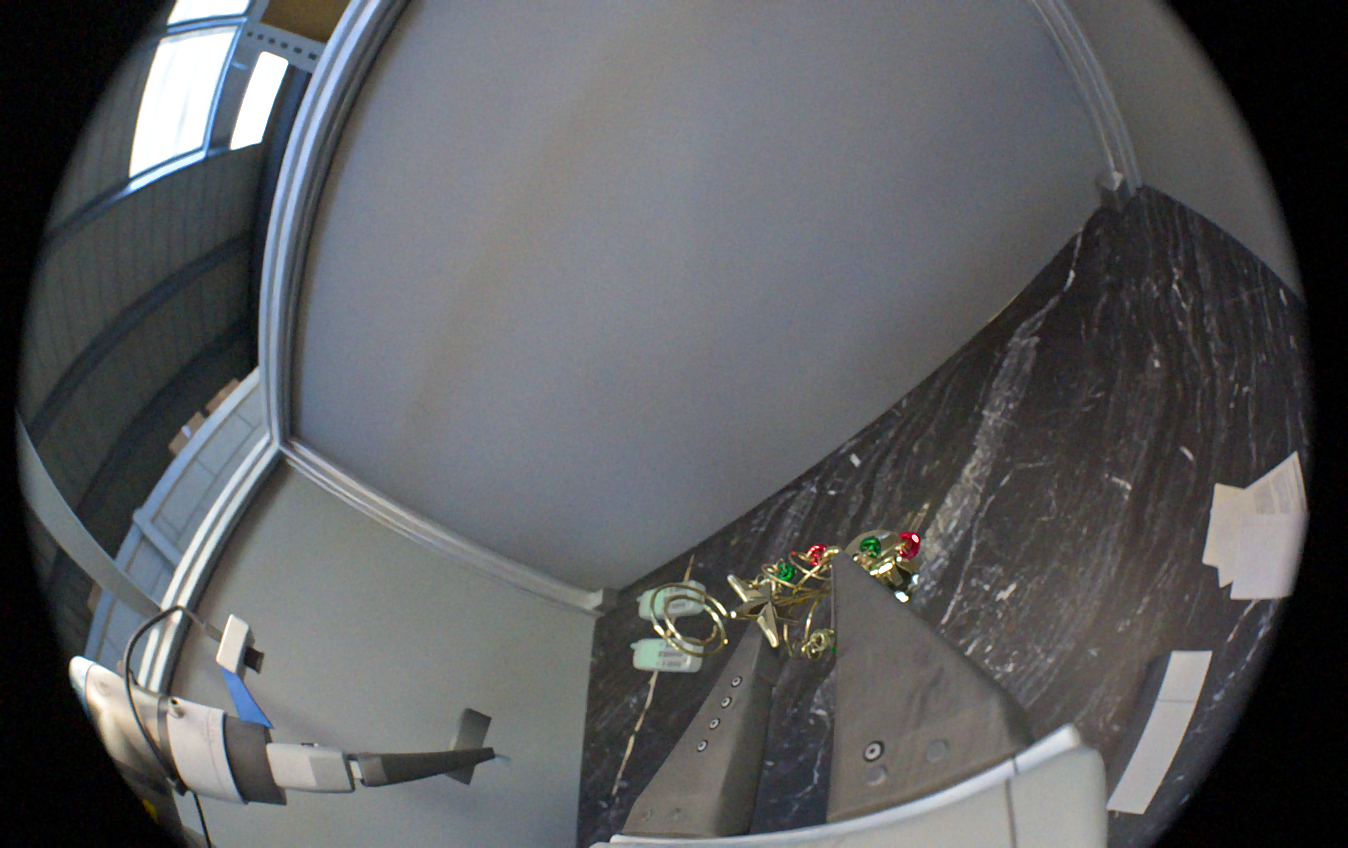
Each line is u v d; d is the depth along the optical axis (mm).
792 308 374
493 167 287
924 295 355
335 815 206
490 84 238
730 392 439
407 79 221
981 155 253
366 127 242
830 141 271
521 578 661
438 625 534
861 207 306
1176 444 130
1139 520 148
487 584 645
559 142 278
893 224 313
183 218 1470
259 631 308
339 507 526
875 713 59
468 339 397
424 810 304
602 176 299
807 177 294
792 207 312
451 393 442
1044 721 140
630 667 578
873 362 410
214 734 57
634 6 202
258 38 136
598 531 606
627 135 277
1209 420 98
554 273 354
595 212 319
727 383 432
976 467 316
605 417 463
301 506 471
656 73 242
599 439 484
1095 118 166
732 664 124
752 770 81
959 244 315
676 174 298
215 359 2843
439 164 279
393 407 455
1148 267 176
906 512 363
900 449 408
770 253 341
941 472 349
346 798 239
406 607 515
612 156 288
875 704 62
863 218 313
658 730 450
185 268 1818
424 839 266
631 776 424
